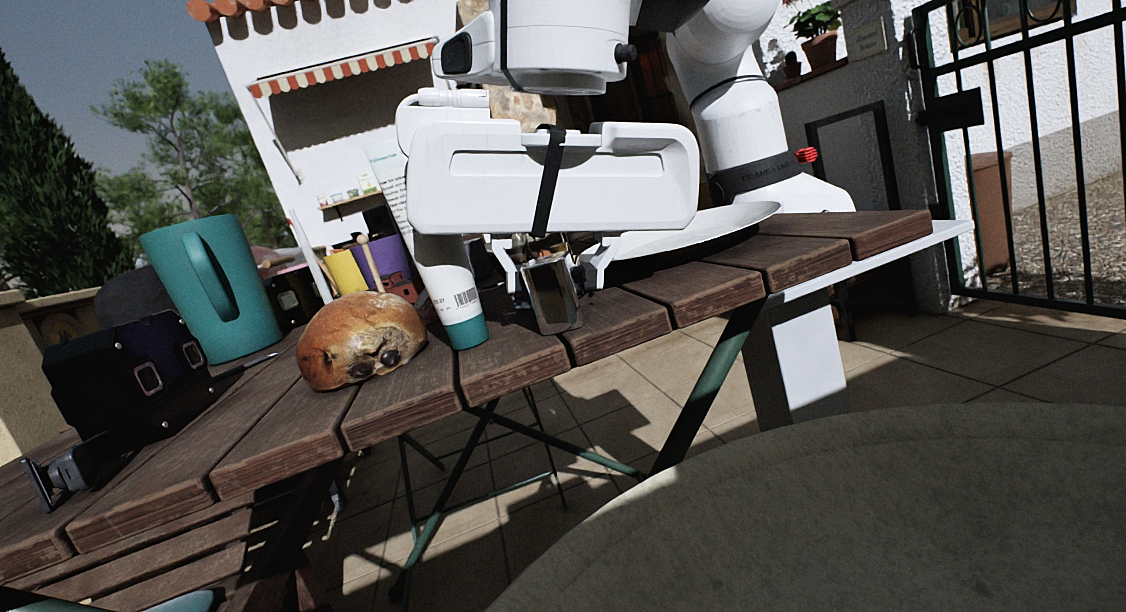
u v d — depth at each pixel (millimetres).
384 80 4640
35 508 308
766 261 358
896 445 261
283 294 814
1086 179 2693
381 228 808
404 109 302
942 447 252
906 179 1688
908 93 1593
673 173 335
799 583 237
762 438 282
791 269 344
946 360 1467
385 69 4630
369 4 4523
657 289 373
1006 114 2518
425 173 303
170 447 351
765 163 636
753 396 800
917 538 237
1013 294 1524
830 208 670
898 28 1551
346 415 305
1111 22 1118
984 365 1387
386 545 1404
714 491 269
